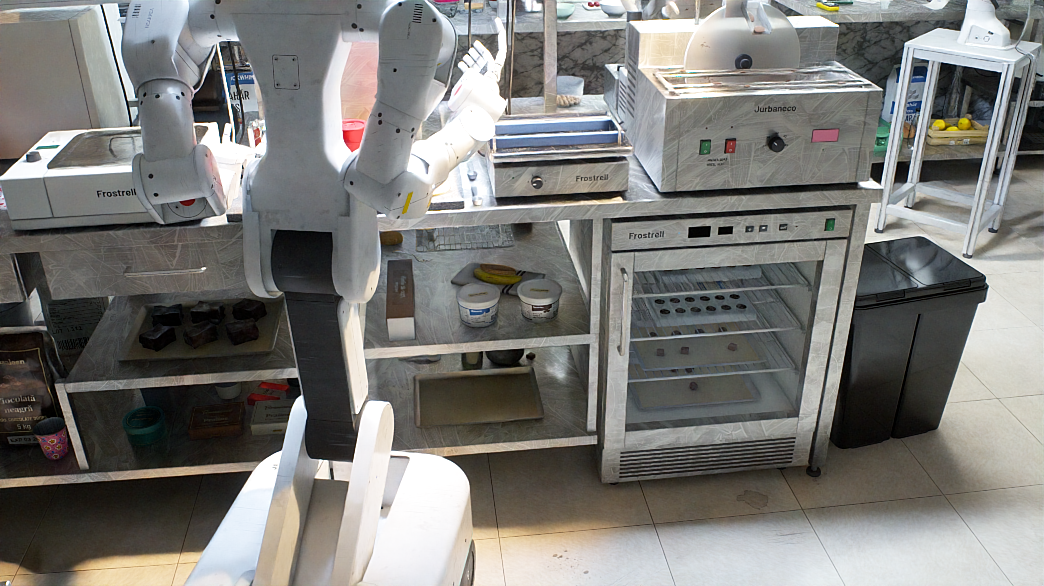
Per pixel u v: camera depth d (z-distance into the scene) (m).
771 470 2.664
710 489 2.595
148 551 2.398
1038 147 4.776
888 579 2.276
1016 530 2.417
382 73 1.489
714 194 2.175
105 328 2.468
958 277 2.579
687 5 2.494
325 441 1.883
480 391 2.653
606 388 2.388
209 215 1.602
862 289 2.523
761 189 2.200
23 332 2.340
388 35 1.476
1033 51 3.642
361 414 1.888
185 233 2.056
